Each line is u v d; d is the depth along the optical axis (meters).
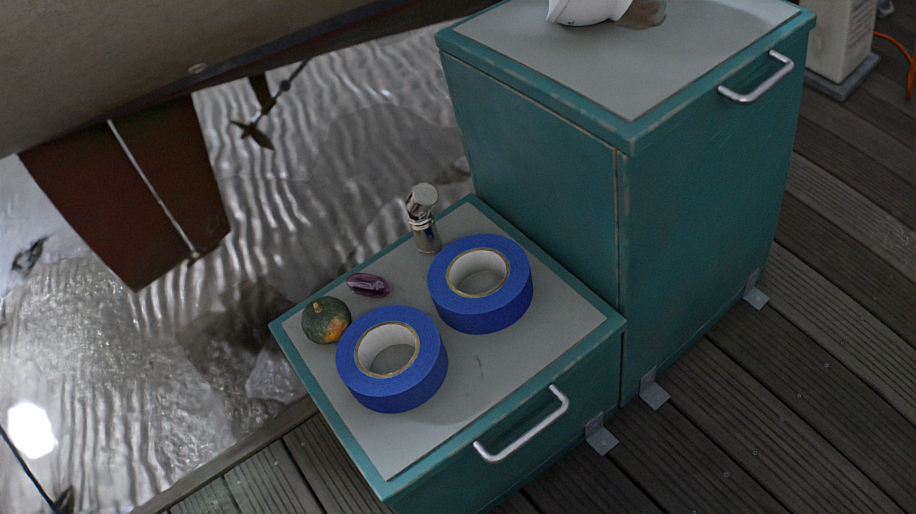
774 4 0.702
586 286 0.842
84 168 2.170
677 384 1.017
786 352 0.995
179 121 2.337
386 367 0.818
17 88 1.144
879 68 1.477
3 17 0.939
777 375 0.971
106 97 1.441
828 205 1.191
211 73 1.645
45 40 1.065
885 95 1.390
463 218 0.975
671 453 0.934
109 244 2.432
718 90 0.613
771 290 1.091
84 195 2.233
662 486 0.899
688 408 0.981
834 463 0.828
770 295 1.085
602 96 0.624
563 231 0.824
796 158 1.307
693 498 0.870
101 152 2.190
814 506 0.791
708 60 0.635
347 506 0.995
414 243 0.962
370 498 0.999
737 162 0.766
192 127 2.398
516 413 0.751
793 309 1.050
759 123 0.749
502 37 0.749
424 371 0.743
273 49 1.648
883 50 1.535
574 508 0.913
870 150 1.268
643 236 0.711
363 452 0.742
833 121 1.364
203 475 1.086
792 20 0.675
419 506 0.777
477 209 0.982
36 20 1.002
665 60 0.649
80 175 2.174
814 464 0.840
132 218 2.437
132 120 2.204
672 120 0.596
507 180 0.885
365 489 1.012
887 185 1.183
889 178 1.194
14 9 0.942
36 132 1.430
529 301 0.831
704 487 0.877
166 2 1.177
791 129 0.831
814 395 0.922
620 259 0.730
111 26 1.151
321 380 0.825
